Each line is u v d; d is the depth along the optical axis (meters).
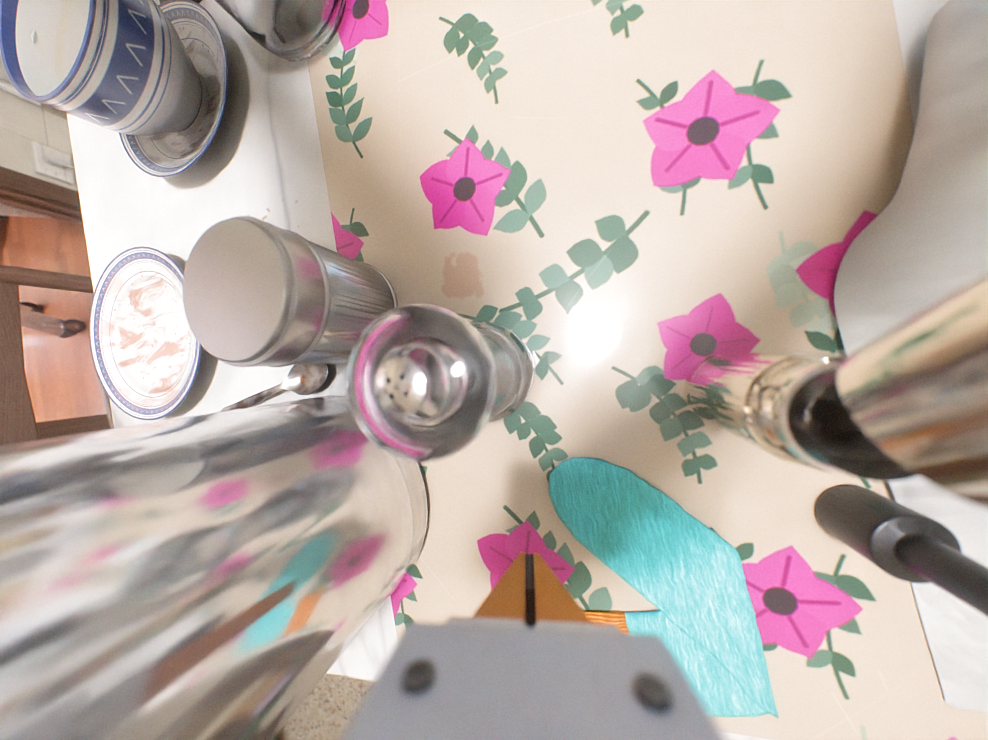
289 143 0.236
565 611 0.096
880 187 0.140
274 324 0.136
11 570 0.071
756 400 0.101
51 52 0.220
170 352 0.275
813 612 0.153
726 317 0.159
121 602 0.079
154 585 0.085
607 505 0.176
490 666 0.059
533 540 0.192
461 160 0.195
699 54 0.157
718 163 0.157
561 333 0.182
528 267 0.186
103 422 1.103
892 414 0.058
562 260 0.180
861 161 0.141
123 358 0.292
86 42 0.178
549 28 0.177
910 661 0.143
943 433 0.052
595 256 0.175
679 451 0.167
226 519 0.107
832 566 0.150
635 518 0.172
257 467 0.127
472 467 0.201
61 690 0.067
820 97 0.145
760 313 0.154
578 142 0.175
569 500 0.182
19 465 0.090
